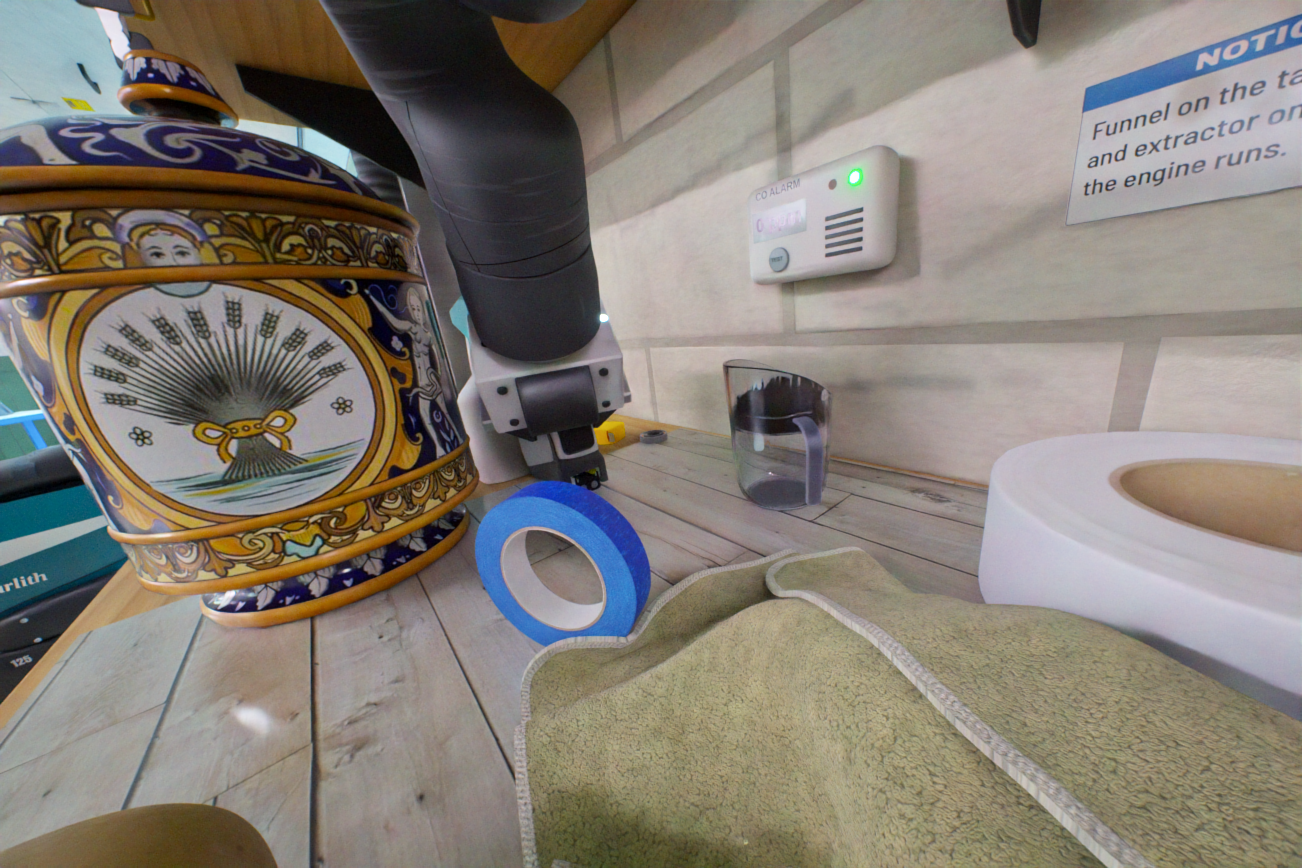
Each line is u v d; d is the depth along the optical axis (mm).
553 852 109
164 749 157
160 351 169
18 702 193
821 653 116
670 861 106
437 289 933
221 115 216
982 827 69
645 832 112
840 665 108
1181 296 213
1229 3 181
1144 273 220
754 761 123
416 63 151
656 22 403
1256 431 207
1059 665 90
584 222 202
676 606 186
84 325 162
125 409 172
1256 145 185
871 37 280
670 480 353
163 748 158
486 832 119
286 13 374
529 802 118
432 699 165
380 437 221
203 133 175
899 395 331
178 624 234
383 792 133
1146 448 186
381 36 143
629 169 490
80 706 183
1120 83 208
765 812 112
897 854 72
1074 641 95
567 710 141
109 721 173
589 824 114
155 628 233
